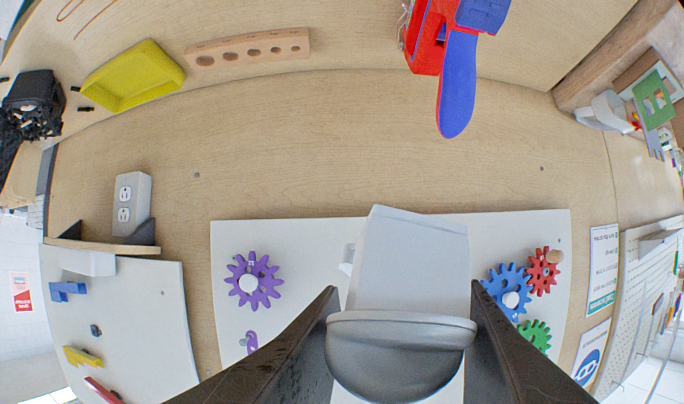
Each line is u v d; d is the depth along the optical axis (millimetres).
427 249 65
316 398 58
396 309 57
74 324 370
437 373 54
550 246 354
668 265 296
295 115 430
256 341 326
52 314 375
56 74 217
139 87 383
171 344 361
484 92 424
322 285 366
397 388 51
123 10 183
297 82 439
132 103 396
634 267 325
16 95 128
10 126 158
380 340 50
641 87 155
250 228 379
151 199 425
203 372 381
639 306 304
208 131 435
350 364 53
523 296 323
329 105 430
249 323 362
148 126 446
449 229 69
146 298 372
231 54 355
